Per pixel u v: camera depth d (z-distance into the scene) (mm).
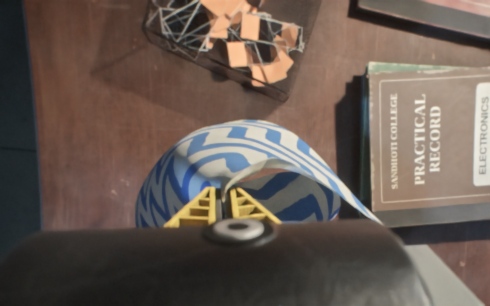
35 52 527
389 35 603
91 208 560
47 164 544
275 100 585
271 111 586
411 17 593
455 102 595
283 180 261
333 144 609
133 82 549
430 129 593
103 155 554
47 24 526
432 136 595
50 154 543
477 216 625
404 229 649
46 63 530
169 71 555
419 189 603
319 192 273
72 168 550
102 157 554
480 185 619
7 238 1225
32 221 1230
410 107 583
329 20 585
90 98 543
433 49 618
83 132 546
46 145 541
